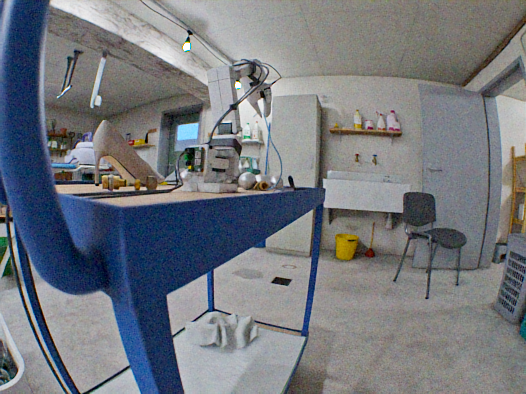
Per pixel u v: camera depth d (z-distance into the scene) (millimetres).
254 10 1504
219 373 594
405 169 2407
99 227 88
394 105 2408
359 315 1239
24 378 235
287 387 542
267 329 889
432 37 1357
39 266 58
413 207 1736
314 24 1644
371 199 2103
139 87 3082
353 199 2171
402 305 1285
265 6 1445
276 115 2516
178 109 3601
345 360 835
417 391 528
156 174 550
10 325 525
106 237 86
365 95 2539
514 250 819
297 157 2448
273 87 2983
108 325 915
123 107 3989
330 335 1056
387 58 1977
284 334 852
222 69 391
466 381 457
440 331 889
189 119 3774
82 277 74
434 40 1387
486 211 1640
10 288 807
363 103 2557
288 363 665
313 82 2777
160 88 3226
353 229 2672
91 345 715
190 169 373
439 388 494
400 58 1901
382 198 2059
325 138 2763
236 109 417
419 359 722
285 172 2503
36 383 333
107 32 1206
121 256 82
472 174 1675
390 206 2036
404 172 2414
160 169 3832
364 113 2562
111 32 1222
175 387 107
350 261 2317
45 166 60
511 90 1489
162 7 1291
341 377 723
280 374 606
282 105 2485
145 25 1501
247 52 2256
